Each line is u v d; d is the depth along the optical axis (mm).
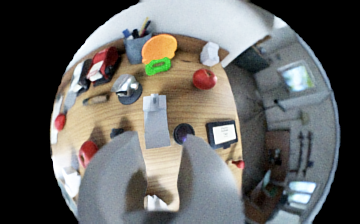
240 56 1231
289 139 1157
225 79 262
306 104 448
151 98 107
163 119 120
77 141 62
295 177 990
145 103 103
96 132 103
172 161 178
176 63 189
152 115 113
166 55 120
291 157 1194
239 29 81
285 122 1439
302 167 827
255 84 2001
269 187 1246
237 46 169
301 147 881
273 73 1304
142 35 69
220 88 246
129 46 69
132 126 147
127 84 100
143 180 71
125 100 133
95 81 77
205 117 216
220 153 230
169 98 181
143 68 151
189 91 202
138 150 67
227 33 114
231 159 235
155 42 71
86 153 57
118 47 72
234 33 107
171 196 170
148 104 105
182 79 195
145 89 157
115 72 114
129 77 98
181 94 193
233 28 85
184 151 55
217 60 184
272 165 1623
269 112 1914
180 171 68
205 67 229
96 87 90
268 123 2011
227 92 258
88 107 84
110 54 58
